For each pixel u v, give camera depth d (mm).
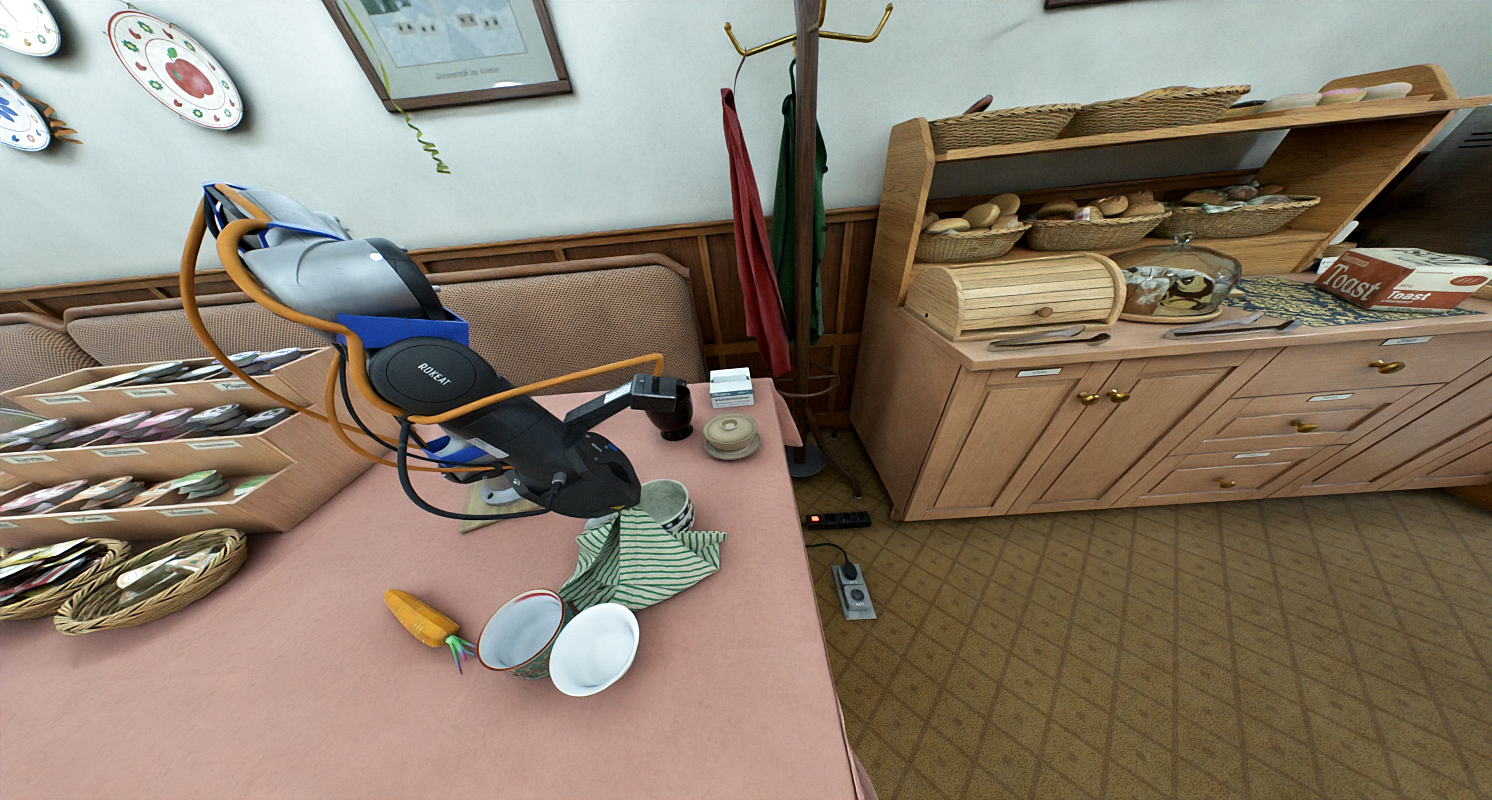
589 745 326
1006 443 931
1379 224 1039
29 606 457
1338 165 908
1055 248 1008
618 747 323
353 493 658
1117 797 701
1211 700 810
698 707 343
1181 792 699
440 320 255
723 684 357
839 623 1016
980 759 762
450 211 1107
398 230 1140
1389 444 972
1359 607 940
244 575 522
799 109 740
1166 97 748
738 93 937
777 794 290
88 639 457
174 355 1235
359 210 1100
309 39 853
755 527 517
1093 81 938
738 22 851
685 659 379
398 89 912
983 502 1121
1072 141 747
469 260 1203
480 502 598
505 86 907
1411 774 694
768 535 503
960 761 762
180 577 511
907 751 781
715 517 539
